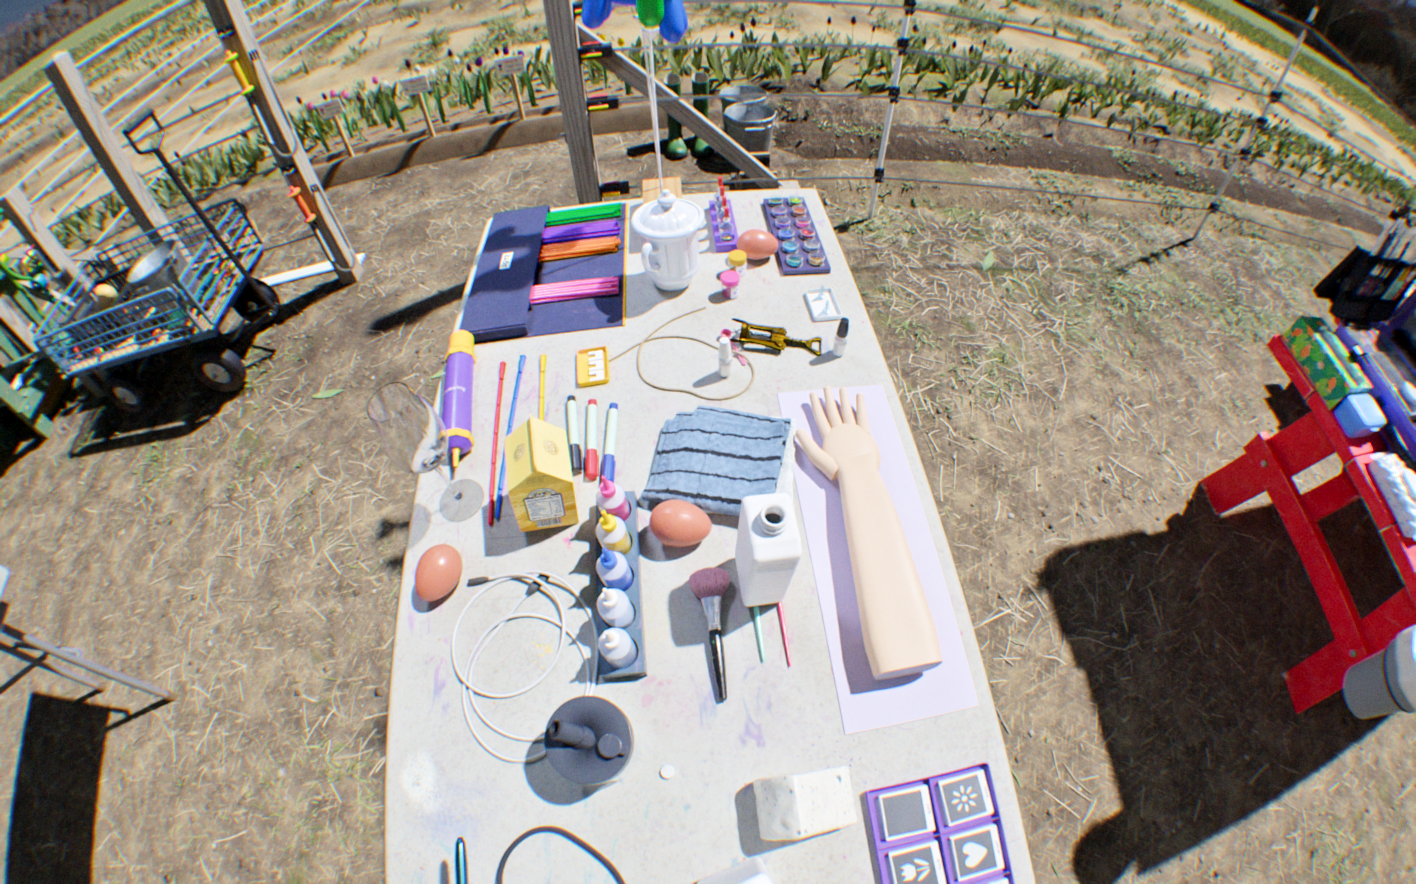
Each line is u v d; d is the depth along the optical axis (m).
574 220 1.116
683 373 0.892
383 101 2.652
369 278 2.175
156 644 1.225
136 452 1.629
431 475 0.777
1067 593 1.459
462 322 0.919
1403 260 0.837
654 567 0.713
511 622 0.664
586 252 1.051
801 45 1.691
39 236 1.256
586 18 0.775
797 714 0.616
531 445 0.641
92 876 0.768
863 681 0.636
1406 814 0.937
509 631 0.657
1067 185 2.607
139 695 1.123
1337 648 1.076
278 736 1.146
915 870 0.506
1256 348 2.107
